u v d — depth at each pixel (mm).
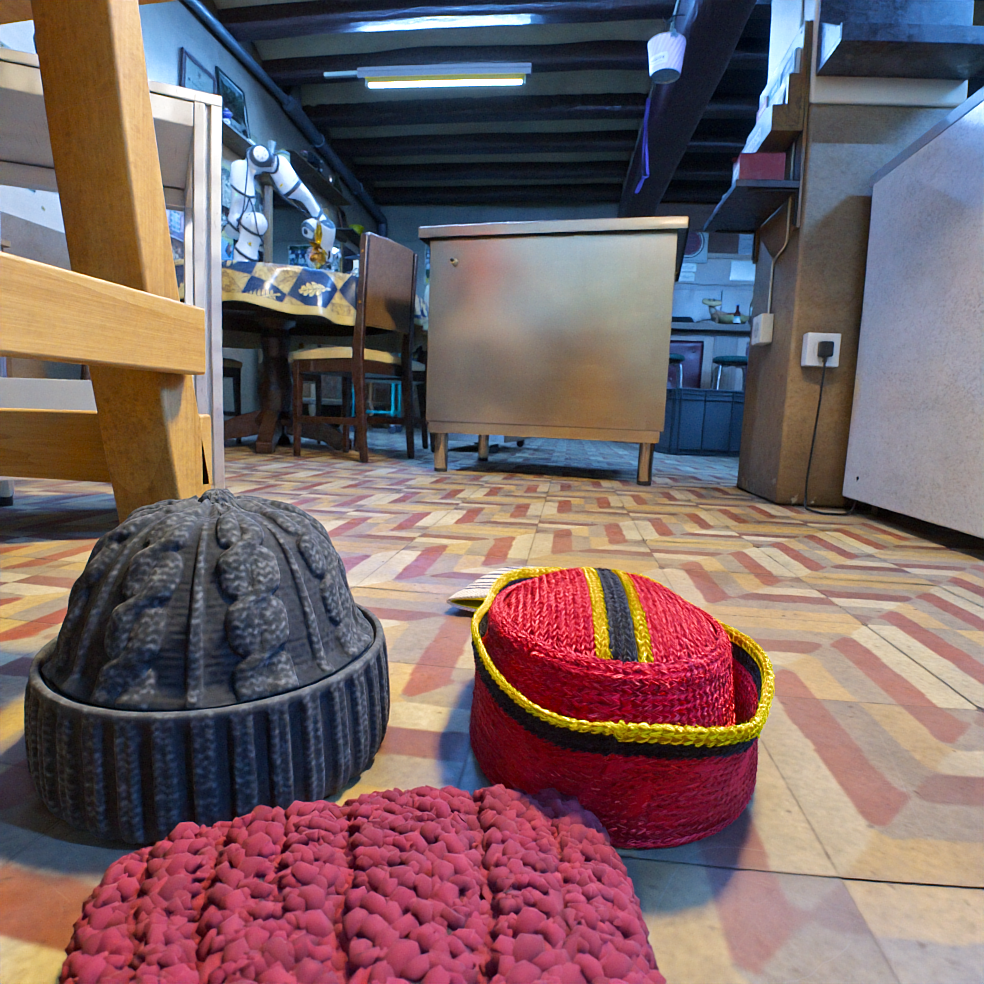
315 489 1541
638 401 1884
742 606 693
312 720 302
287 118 4786
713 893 264
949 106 1389
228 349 4203
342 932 191
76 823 275
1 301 267
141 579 292
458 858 225
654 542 1044
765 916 251
